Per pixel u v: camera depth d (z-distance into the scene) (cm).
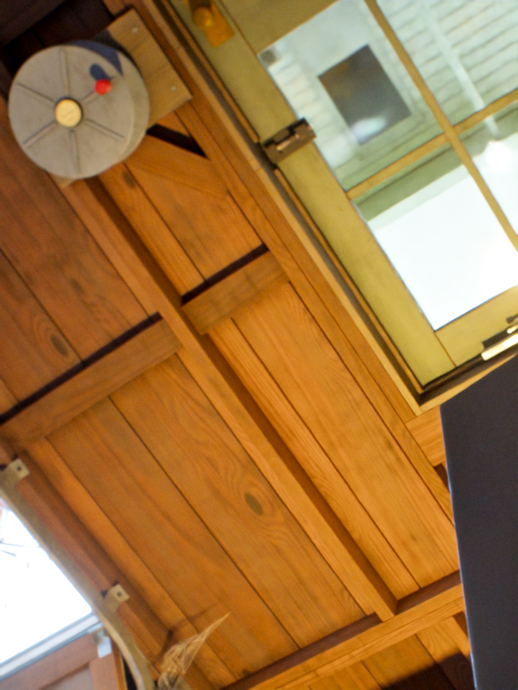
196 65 259.0
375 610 319.8
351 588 327.6
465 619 328.2
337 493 314.5
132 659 316.3
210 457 311.8
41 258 289.0
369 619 328.0
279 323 294.0
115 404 307.1
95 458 313.6
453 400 8.3
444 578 323.0
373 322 290.2
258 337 295.9
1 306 295.2
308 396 302.5
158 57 255.0
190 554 325.5
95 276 290.6
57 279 291.3
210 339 295.4
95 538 325.1
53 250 287.9
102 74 242.4
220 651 339.7
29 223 285.0
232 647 338.8
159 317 294.6
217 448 310.5
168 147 268.1
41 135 248.4
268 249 284.1
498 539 7.6
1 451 303.9
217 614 334.0
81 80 243.1
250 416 296.0
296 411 305.3
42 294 293.3
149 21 253.4
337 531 312.3
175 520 320.9
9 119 273.6
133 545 325.2
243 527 320.8
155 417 307.3
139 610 327.9
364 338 285.2
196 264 288.0
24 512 302.2
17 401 307.4
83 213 283.2
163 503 318.7
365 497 314.7
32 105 245.9
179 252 286.7
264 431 299.5
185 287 290.7
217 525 321.0
